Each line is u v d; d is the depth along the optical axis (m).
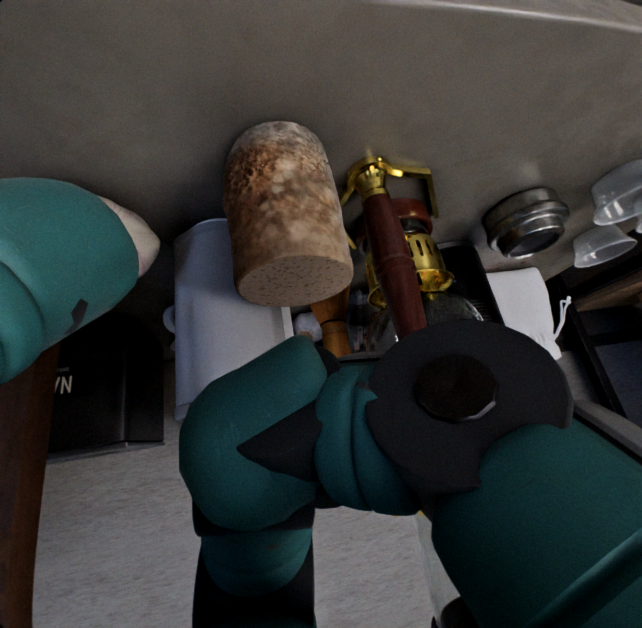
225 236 0.241
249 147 0.173
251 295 0.185
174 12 0.131
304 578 0.061
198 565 0.060
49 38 0.132
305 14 0.139
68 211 0.051
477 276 0.341
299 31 0.145
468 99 0.192
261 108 0.175
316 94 0.173
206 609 0.058
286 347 0.053
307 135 0.185
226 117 0.177
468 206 0.296
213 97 0.165
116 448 0.332
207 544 0.058
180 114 0.171
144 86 0.155
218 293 0.224
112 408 0.345
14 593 0.182
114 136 0.176
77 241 0.050
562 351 0.758
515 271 0.451
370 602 0.522
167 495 0.534
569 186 0.293
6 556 0.184
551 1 0.160
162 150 0.189
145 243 0.213
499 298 0.430
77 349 0.360
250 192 0.164
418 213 0.265
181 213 0.241
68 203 0.052
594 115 0.220
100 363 0.359
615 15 0.166
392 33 0.152
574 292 0.733
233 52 0.148
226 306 0.221
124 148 0.183
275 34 0.144
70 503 0.510
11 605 0.178
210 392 0.053
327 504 0.053
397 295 0.193
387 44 0.156
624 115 0.224
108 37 0.135
